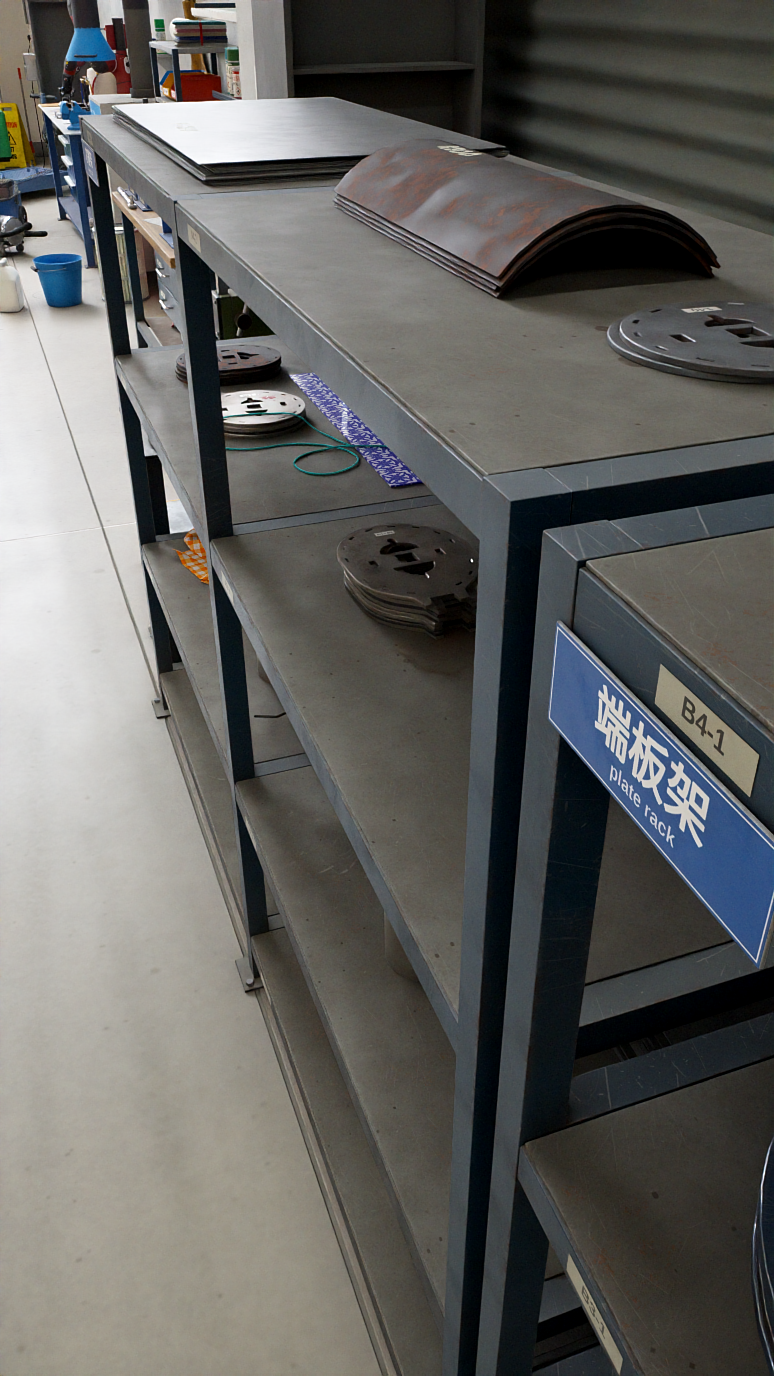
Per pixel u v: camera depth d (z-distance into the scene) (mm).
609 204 1002
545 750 644
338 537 1715
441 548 1553
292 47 3162
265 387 2332
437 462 723
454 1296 1120
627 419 737
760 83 2390
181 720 2815
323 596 1553
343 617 1503
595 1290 740
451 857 1096
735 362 803
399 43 3254
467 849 812
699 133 2614
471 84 3251
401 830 1130
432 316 957
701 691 477
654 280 1066
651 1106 855
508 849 775
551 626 604
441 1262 1238
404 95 3333
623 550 571
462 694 1342
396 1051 1480
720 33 2479
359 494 1855
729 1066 887
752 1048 902
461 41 3259
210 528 1702
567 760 634
